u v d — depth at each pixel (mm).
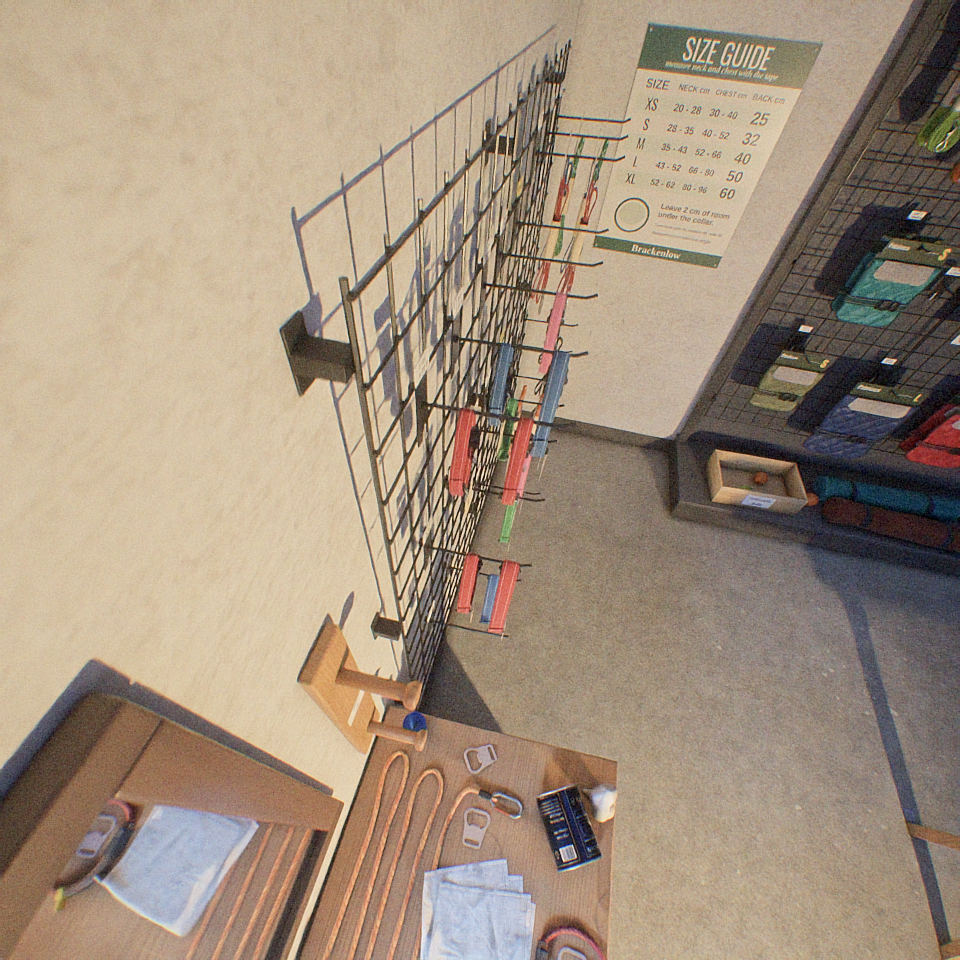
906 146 1480
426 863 851
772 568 2263
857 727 1816
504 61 715
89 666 228
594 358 2357
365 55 338
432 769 940
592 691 1836
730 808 1614
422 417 524
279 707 463
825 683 1918
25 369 170
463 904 816
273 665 428
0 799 200
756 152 1588
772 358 2117
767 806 1626
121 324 202
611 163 1705
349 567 572
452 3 470
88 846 240
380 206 419
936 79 1322
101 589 224
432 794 920
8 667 190
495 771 953
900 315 1861
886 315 1679
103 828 247
